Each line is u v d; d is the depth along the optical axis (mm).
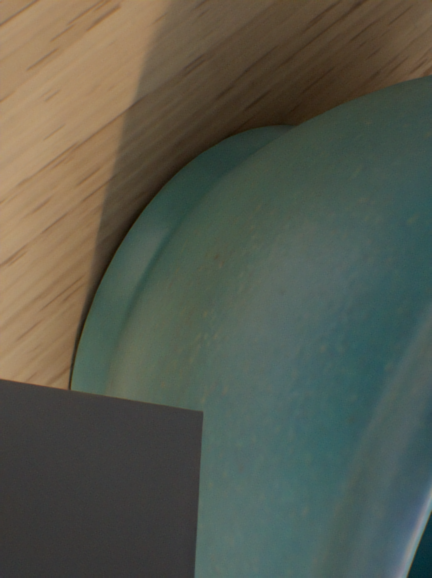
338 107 270
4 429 59
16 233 274
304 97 321
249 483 220
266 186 252
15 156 268
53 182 276
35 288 281
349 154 242
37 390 64
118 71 279
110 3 273
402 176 229
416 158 231
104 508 54
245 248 242
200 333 240
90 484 56
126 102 283
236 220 251
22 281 278
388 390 208
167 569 50
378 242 222
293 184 245
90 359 286
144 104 287
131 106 284
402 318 212
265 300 230
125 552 51
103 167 284
